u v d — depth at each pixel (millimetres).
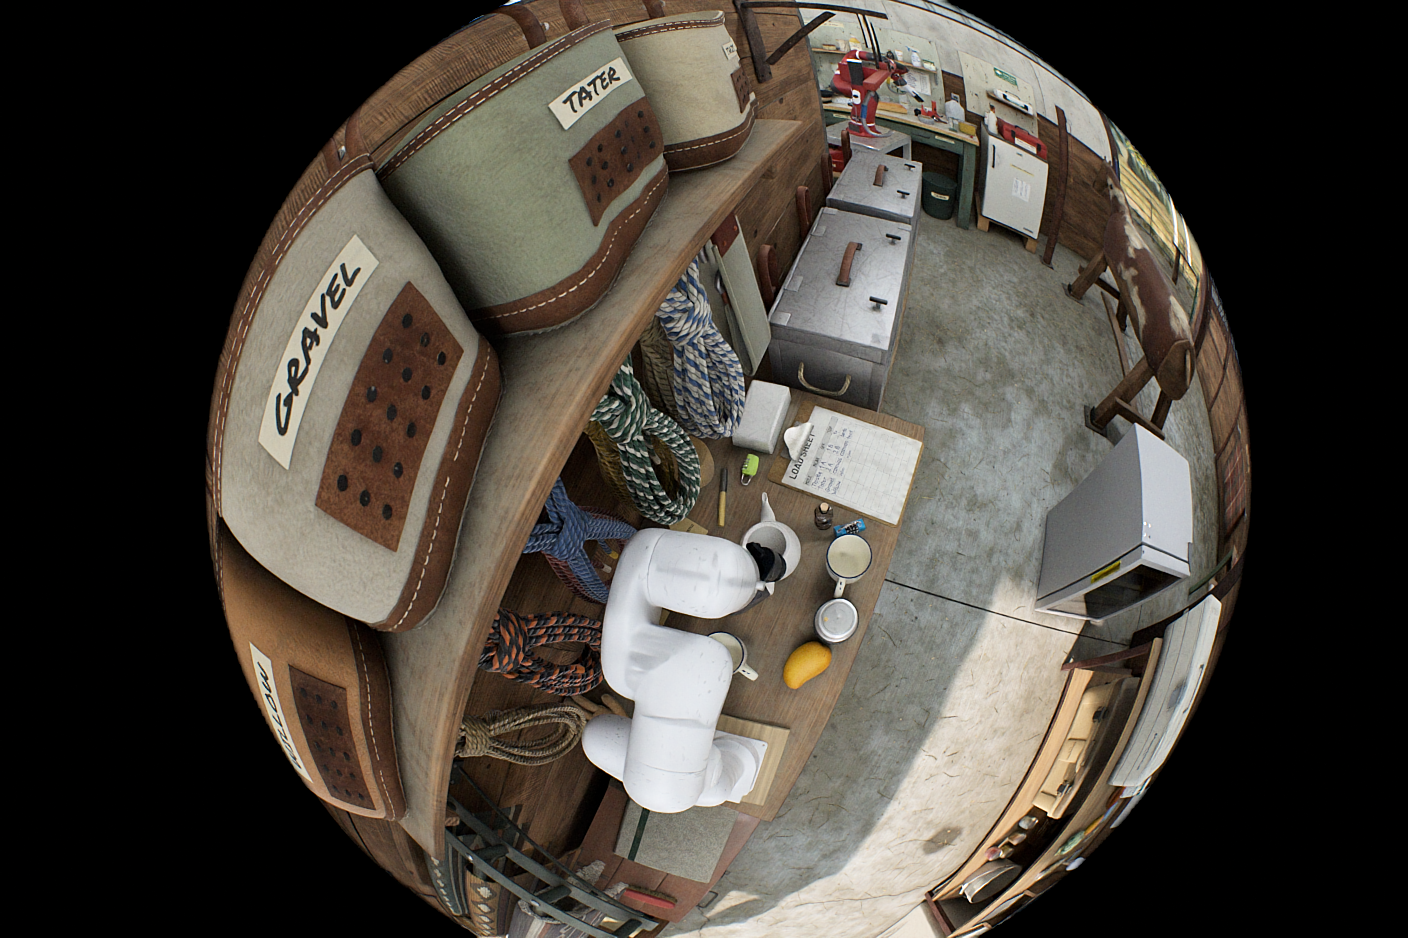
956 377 1959
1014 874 514
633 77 212
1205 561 991
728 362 737
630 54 210
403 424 178
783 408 1069
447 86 160
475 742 390
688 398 710
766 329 863
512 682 713
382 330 151
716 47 227
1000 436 1798
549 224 220
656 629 399
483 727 421
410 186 145
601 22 124
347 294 117
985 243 2342
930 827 1138
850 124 1686
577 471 772
